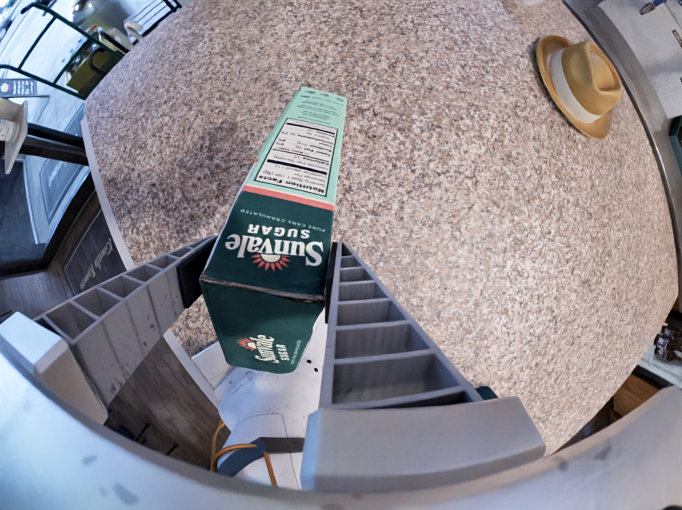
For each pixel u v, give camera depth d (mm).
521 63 391
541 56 382
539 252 422
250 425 267
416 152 416
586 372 439
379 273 432
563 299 427
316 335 431
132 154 426
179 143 423
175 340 455
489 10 381
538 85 394
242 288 77
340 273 77
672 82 237
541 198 414
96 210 1322
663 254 407
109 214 440
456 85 403
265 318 89
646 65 314
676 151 368
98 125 422
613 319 427
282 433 262
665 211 396
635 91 379
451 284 430
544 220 417
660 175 423
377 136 415
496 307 432
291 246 90
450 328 436
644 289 418
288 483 193
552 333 433
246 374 395
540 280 426
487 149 411
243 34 402
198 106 416
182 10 395
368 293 71
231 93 414
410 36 397
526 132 405
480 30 388
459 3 383
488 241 423
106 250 1336
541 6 367
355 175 421
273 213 97
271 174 111
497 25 384
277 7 395
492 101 403
